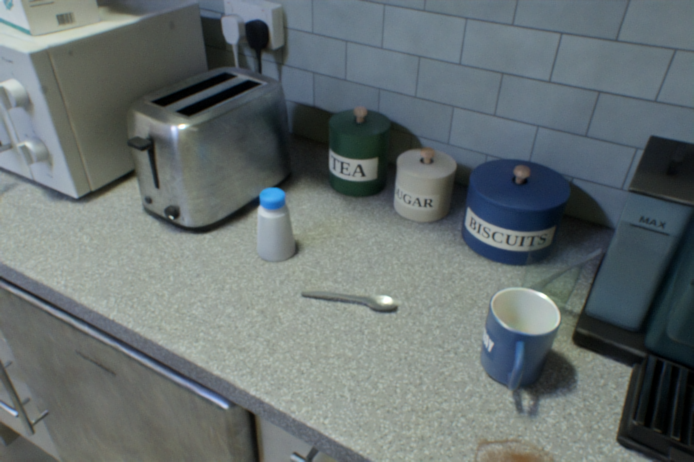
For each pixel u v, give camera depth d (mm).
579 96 902
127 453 1043
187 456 904
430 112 1050
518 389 707
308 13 1081
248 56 1210
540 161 988
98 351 876
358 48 1062
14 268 879
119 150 1049
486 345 706
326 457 759
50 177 1014
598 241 955
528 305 722
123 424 980
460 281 867
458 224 988
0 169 1108
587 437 657
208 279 862
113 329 809
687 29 792
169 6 1061
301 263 896
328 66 1117
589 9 837
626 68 850
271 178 1035
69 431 1154
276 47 1125
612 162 927
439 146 1077
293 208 1020
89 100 964
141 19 1004
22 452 1646
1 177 1085
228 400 764
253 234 955
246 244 933
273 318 798
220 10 1188
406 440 647
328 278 868
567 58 884
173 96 951
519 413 680
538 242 877
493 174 912
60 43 893
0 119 997
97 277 863
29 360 1059
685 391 662
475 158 1050
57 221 976
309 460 715
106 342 851
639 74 846
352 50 1071
